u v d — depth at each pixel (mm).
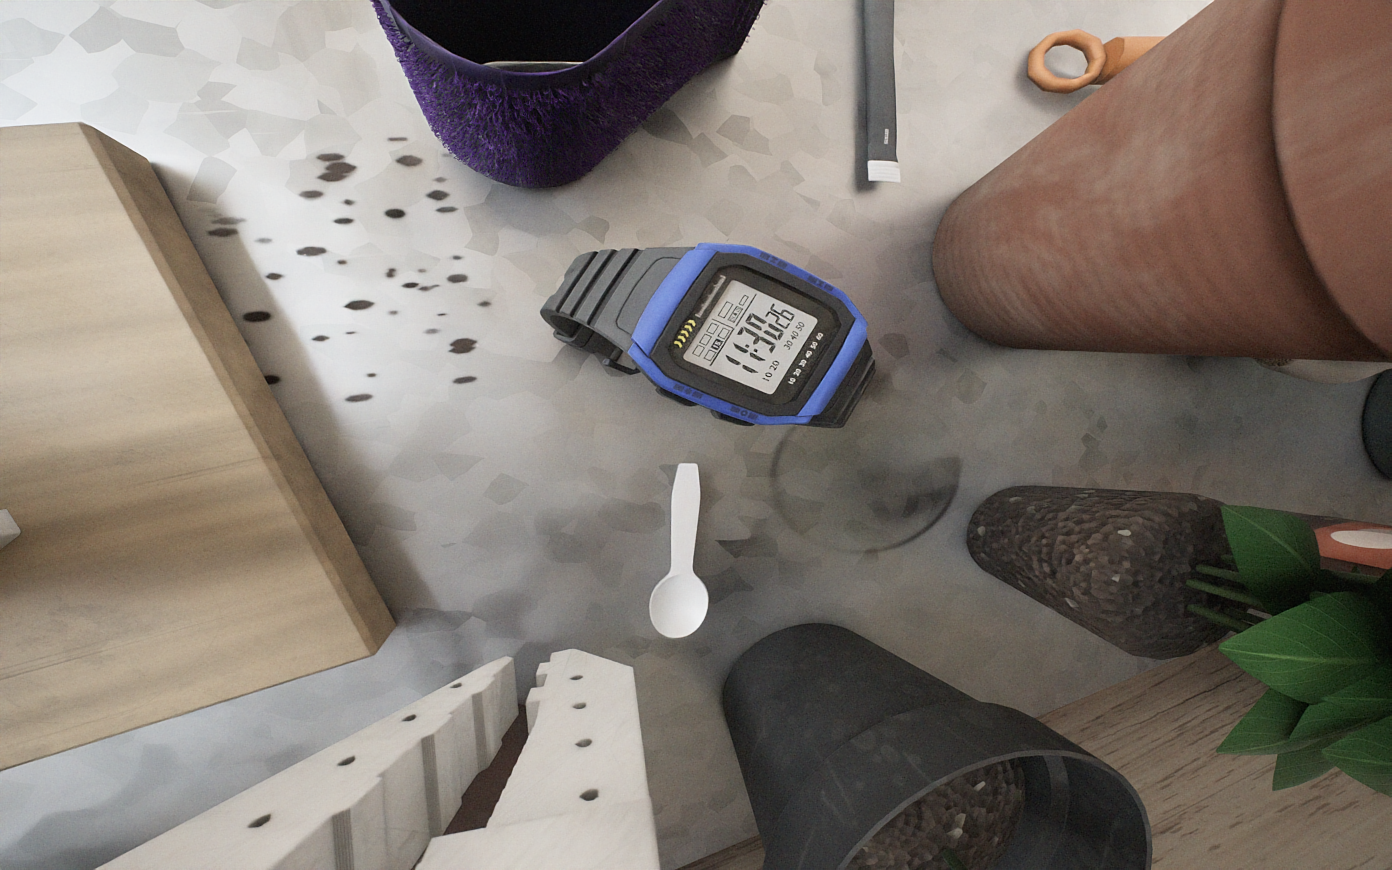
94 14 112
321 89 124
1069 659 207
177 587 110
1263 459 229
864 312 169
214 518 111
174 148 117
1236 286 96
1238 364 220
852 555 175
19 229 99
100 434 104
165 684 111
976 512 184
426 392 136
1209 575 132
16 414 101
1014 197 134
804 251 161
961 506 186
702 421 157
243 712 130
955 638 190
